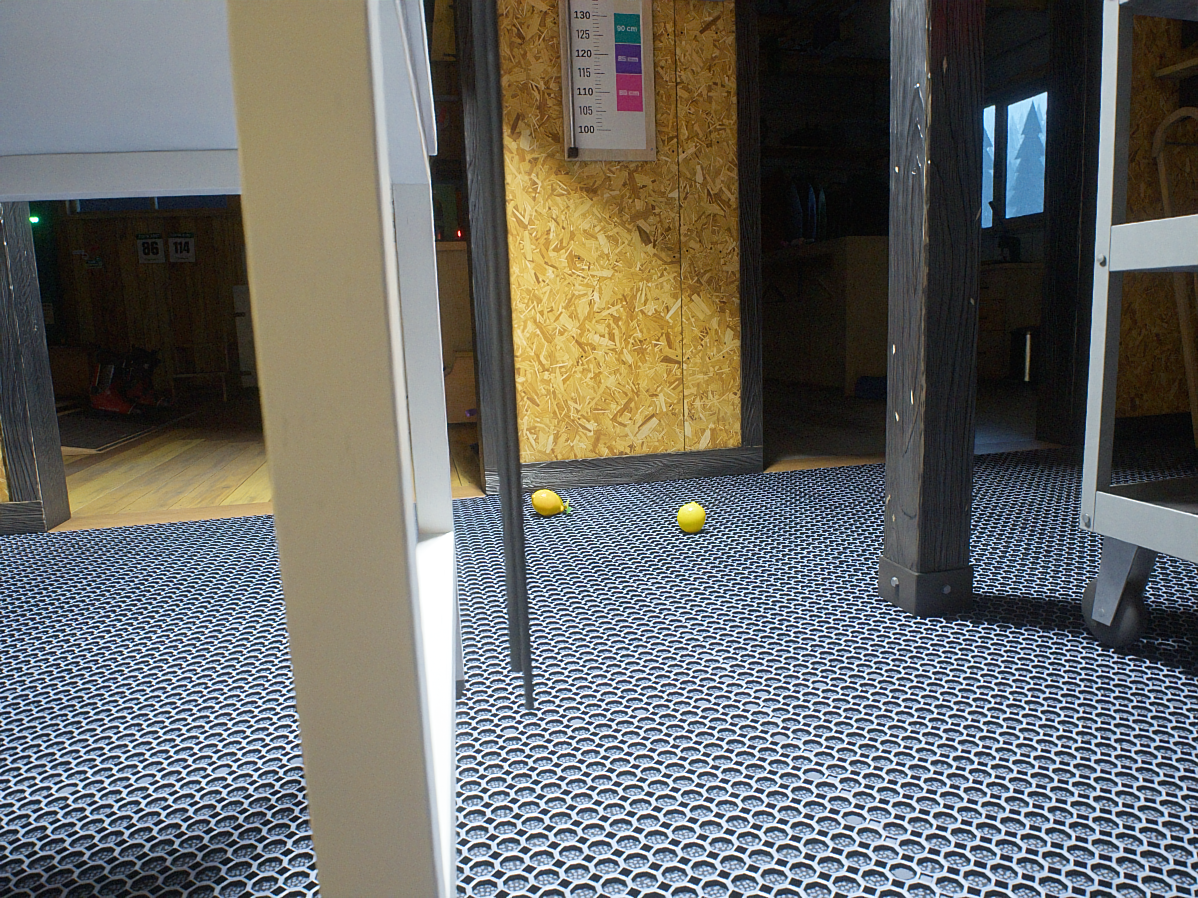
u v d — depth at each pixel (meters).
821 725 0.940
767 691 1.035
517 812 0.790
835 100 7.179
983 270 5.314
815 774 0.841
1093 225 2.607
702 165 2.288
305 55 0.246
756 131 2.300
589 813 0.794
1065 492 2.045
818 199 6.664
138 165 0.887
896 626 1.221
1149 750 0.844
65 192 0.879
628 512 2.021
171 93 0.683
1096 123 2.552
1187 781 0.791
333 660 0.277
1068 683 1.016
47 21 0.509
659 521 1.930
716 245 2.334
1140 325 2.721
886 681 1.047
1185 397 2.814
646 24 2.175
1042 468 2.360
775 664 1.120
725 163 2.303
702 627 1.266
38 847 0.747
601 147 2.199
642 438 2.373
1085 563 1.488
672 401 2.377
